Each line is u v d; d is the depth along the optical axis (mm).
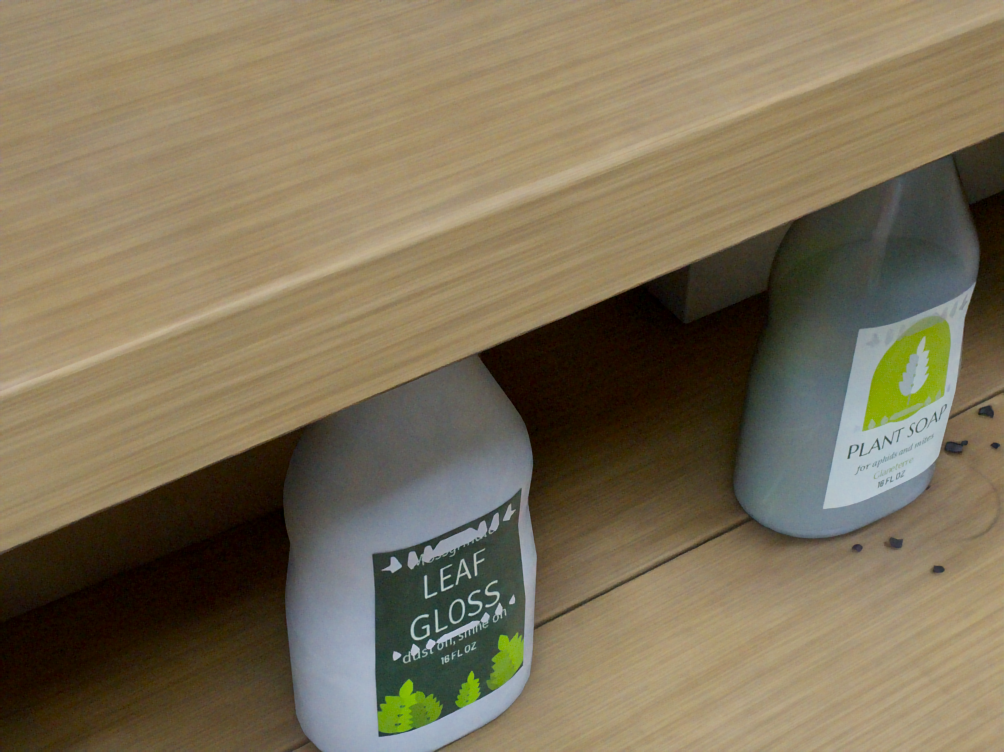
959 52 327
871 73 315
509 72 309
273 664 615
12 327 256
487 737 593
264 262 268
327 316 273
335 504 504
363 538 507
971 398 722
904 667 617
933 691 609
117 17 322
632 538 661
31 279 264
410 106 301
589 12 325
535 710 601
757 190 317
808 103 310
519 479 529
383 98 302
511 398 719
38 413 252
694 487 682
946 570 651
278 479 659
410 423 493
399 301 281
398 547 511
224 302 261
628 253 306
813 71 310
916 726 598
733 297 761
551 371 732
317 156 289
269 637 624
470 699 574
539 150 291
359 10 324
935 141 339
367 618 529
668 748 590
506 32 319
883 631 629
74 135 293
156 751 587
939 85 329
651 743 592
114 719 597
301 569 531
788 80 308
